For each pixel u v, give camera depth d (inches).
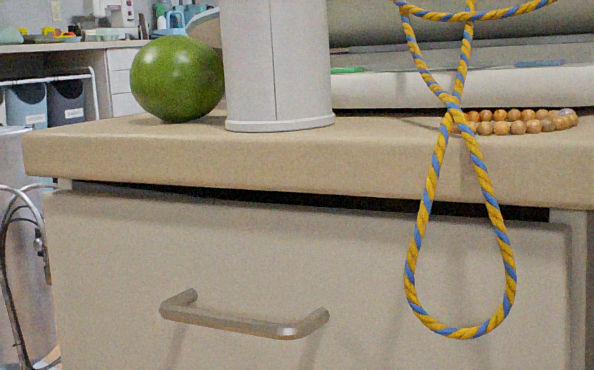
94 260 20.75
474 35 21.20
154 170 18.48
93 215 20.45
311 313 16.81
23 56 168.72
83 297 21.27
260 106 17.16
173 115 20.38
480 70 17.60
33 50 145.62
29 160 20.79
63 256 21.39
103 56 163.97
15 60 168.06
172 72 19.66
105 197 20.18
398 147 15.01
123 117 23.66
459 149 14.37
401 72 18.79
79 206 20.67
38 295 57.08
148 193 24.64
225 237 18.22
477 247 14.96
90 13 174.01
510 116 16.49
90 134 19.48
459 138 14.47
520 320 14.77
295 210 17.19
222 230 18.23
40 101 157.84
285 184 16.57
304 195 32.19
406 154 14.95
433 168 14.14
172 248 19.18
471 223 15.07
